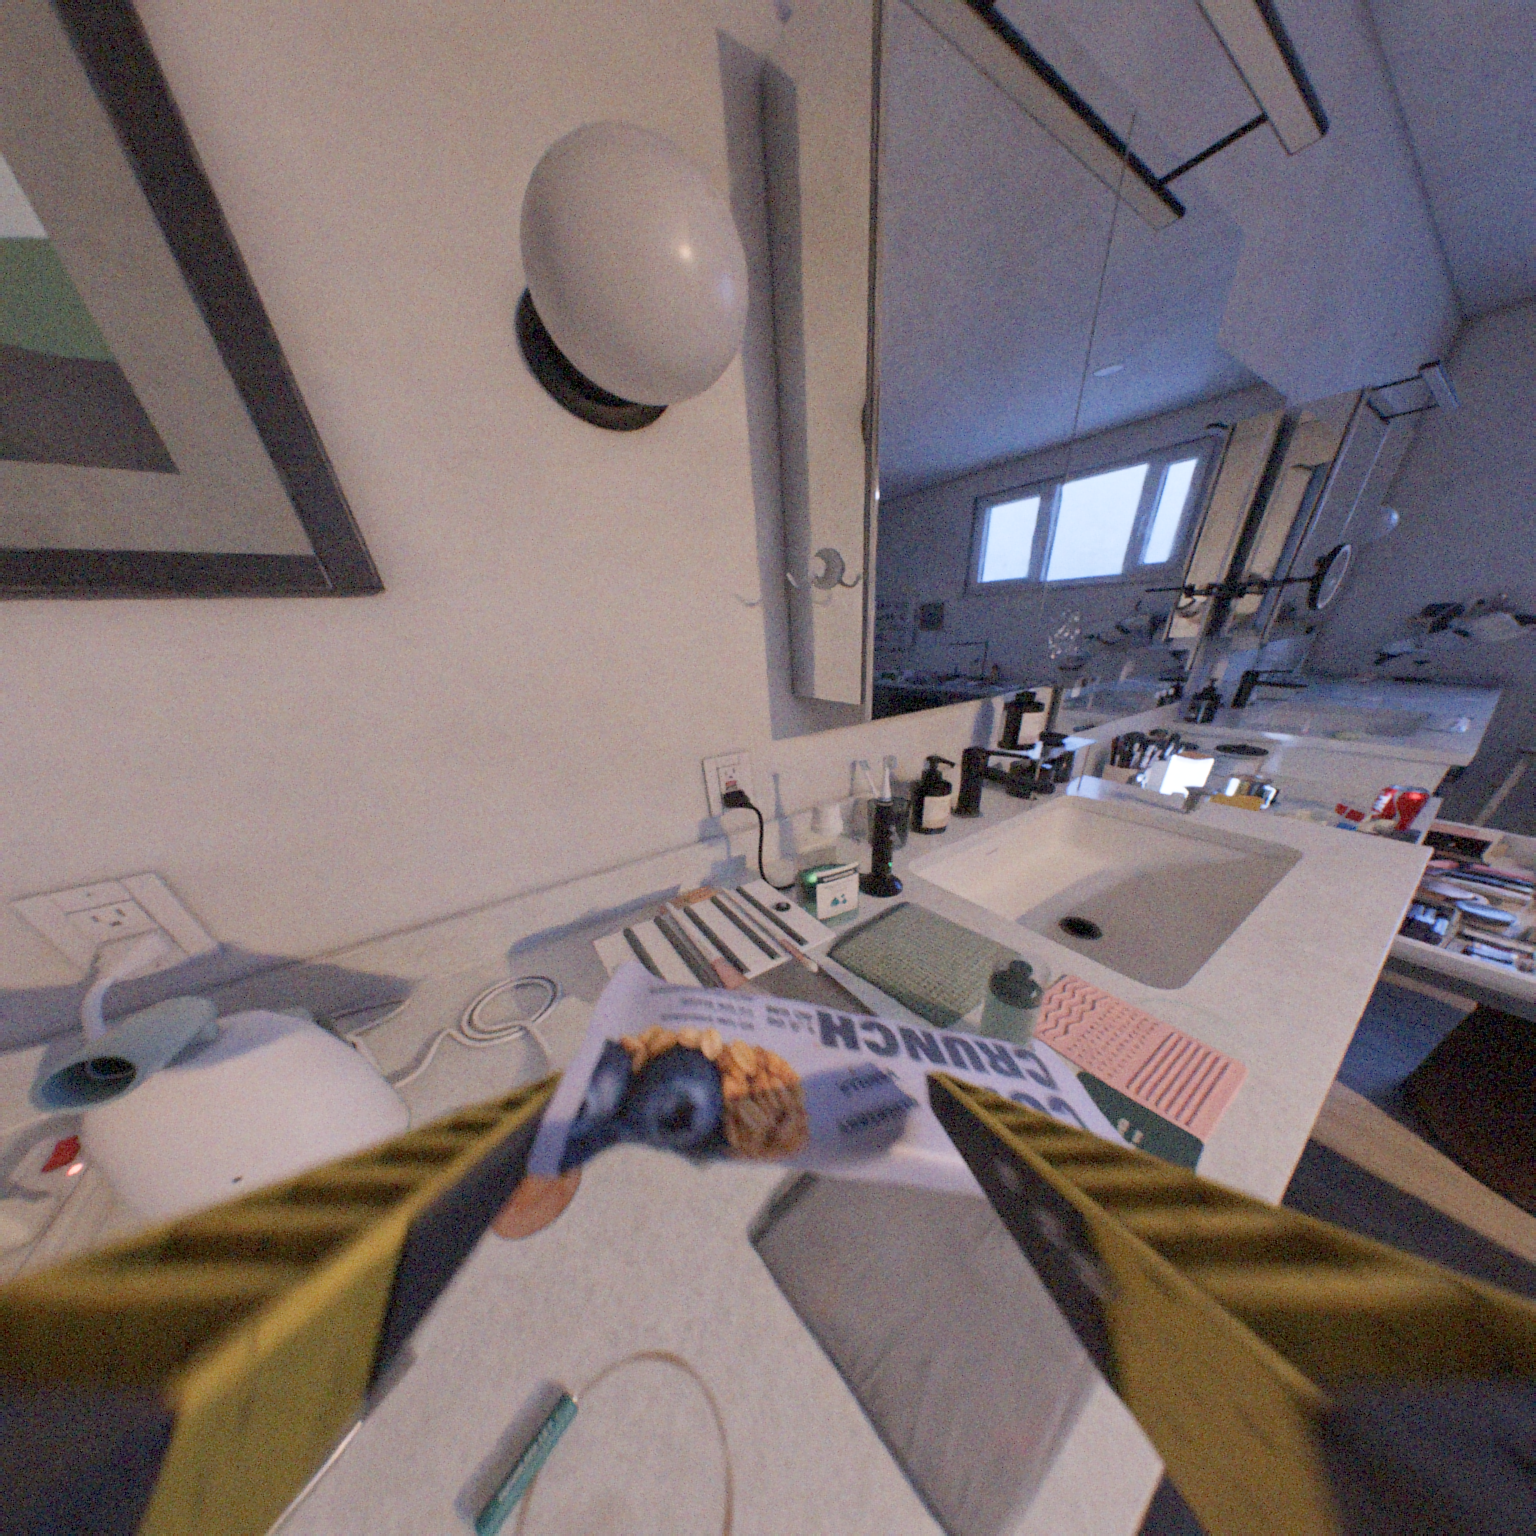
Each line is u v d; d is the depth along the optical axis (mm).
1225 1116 335
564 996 477
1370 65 854
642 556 482
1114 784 979
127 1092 215
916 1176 105
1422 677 2042
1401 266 1244
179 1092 246
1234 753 1277
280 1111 272
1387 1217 835
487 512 402
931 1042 139
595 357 321
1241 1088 354
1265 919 541
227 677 354
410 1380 233
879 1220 280
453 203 331
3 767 313
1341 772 1230
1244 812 819
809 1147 98
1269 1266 56
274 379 301
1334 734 1223
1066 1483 197
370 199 311
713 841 655
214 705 355
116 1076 226
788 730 671
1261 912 553
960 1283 253
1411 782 1142
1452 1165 906
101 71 238
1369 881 603
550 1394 227
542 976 500
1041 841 951
